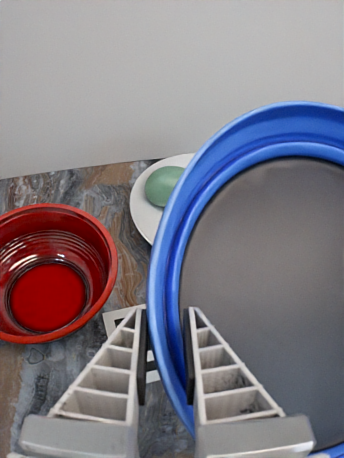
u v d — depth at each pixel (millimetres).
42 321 391
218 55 495
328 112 157
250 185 166
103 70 467
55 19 387
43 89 460
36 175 565
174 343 127
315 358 141
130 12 411
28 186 546
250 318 143
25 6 355
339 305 150
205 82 527
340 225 166
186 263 148
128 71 479
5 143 505
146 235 451
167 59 480
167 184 477
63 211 424
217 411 88
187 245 150
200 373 92
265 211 161
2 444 282
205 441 69
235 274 149
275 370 137
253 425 73
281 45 502
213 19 447
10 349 364
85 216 416
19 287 418
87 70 460
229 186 164
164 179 477
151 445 312
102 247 409
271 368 137
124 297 429
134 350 100
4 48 392
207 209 158
